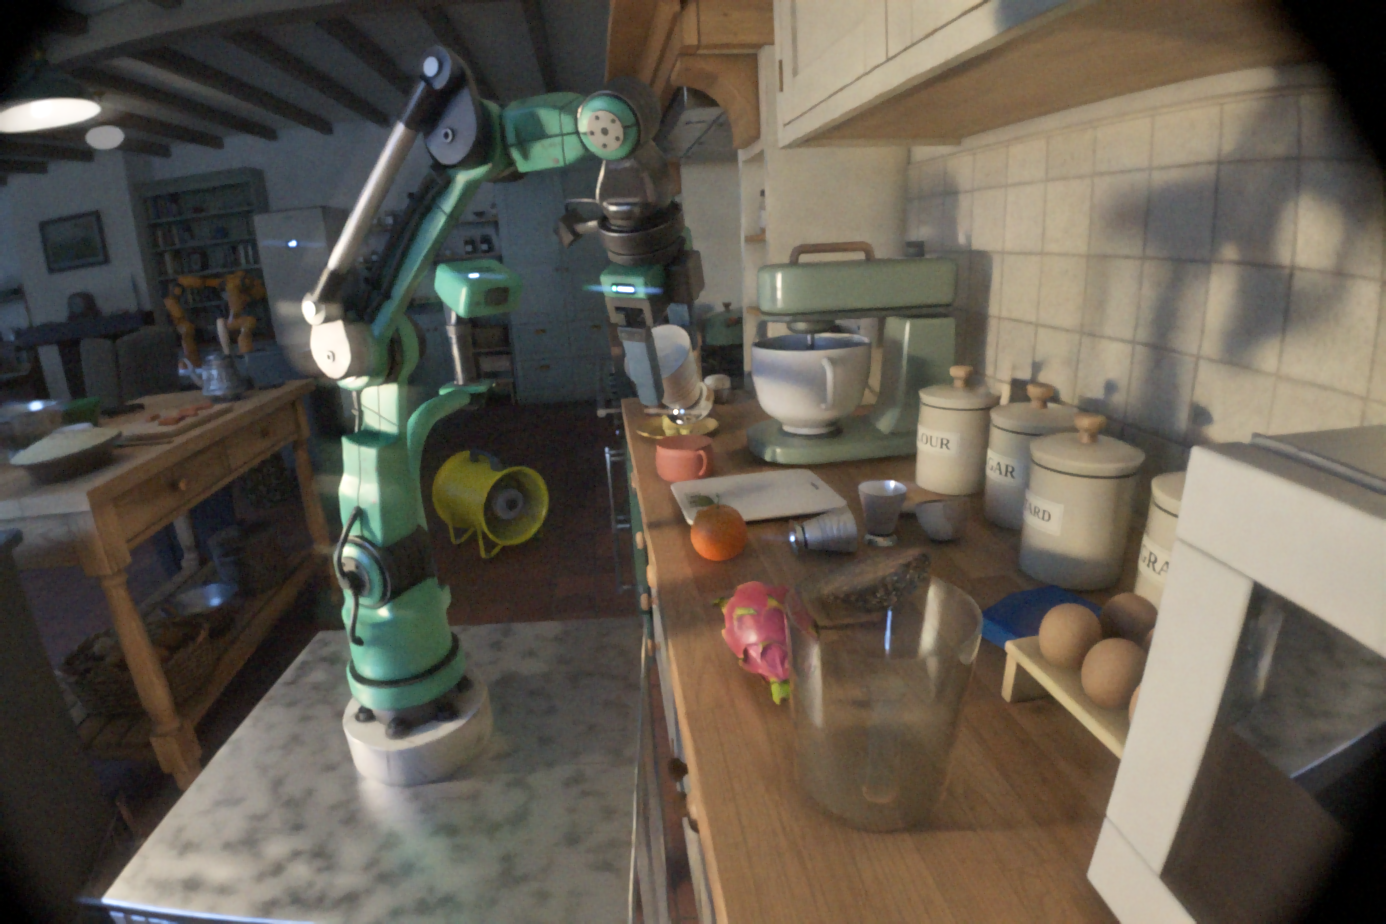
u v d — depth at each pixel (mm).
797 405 1085
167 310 5805
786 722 521
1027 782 440
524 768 636
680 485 1006
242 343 5322
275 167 5774
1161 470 762
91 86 3283
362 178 5896
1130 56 571
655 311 447
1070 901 349
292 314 5576
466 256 5993
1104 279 825
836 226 1364
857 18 760
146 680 1473
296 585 2344
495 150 416
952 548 790
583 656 812
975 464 930
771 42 1240
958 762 465
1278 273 574
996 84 714
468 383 896
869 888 375
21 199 5173
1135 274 769
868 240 1379
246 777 629
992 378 1117
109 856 1245
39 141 4391
